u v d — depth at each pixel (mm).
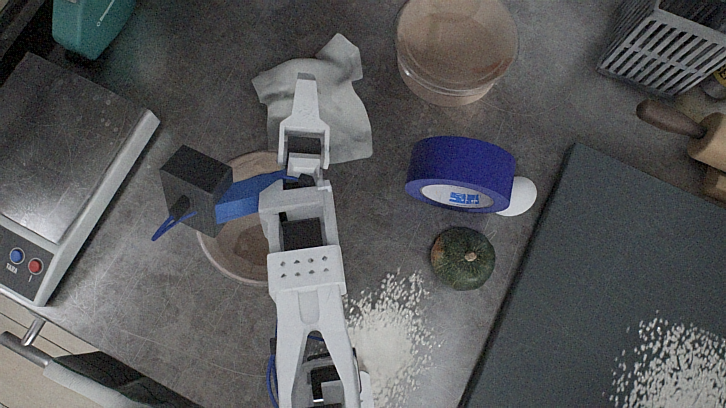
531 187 574
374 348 567
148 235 596
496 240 599
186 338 568
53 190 556
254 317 574
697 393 535
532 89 647
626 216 582
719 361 543
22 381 1351
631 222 580
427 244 597
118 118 578
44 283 552
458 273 542
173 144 624
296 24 666
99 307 575
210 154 621
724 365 542
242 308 576
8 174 560
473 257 535
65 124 575
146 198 607
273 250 368
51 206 552
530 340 547
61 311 573
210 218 394
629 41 580
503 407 530
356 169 618
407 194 611
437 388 557
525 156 625
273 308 577
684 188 617
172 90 641
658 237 576
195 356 563
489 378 537
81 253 590
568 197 587
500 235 600
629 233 577
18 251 552
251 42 659
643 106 588
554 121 637
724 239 577
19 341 583
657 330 551
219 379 557
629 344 547
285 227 369
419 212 606
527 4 678
